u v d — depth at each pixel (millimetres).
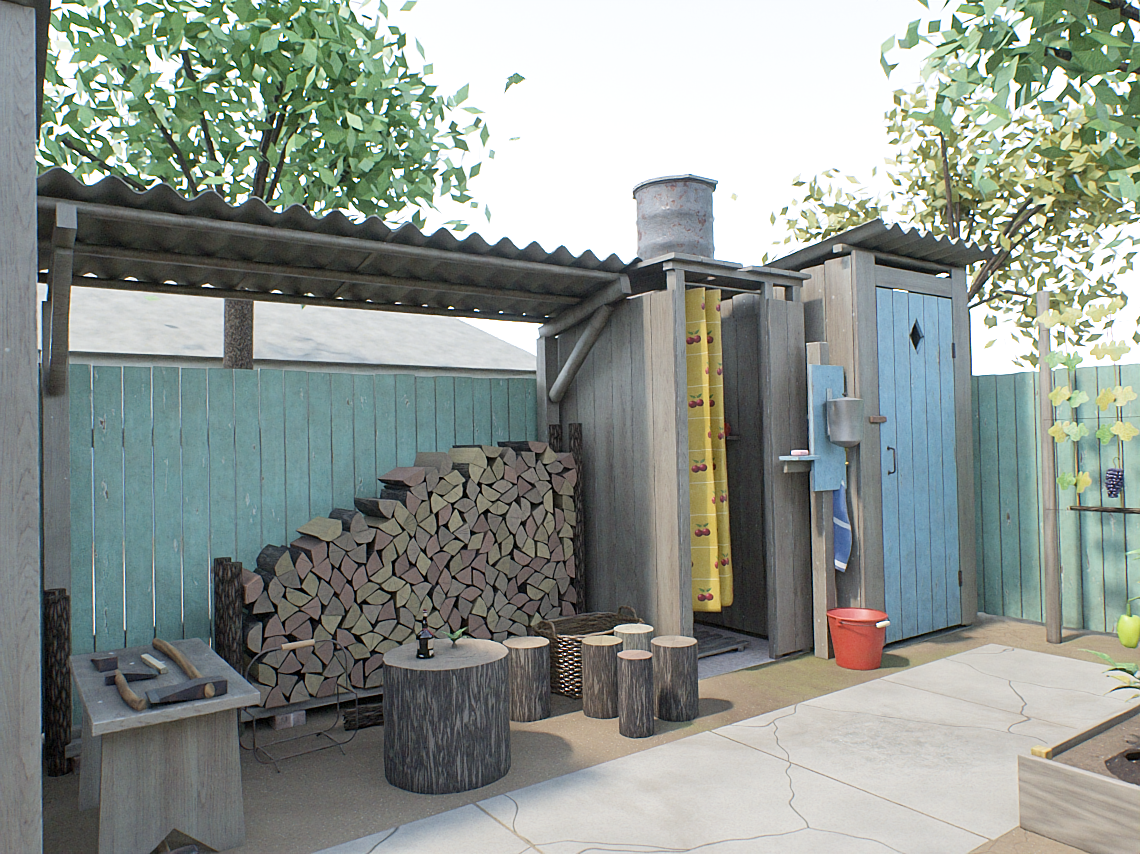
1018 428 4802
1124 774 2219
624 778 2693
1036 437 4719
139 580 3398
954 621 4613
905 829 2303
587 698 3315
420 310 4025
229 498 3612
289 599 3262
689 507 3789
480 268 3755
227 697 2173
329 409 3887
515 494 3883
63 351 2967
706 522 3851
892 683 3670
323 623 3338
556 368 4477
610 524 4154
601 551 4217
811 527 4168
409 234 3315
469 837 2309
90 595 3296
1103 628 4441
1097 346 4070
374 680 3458
